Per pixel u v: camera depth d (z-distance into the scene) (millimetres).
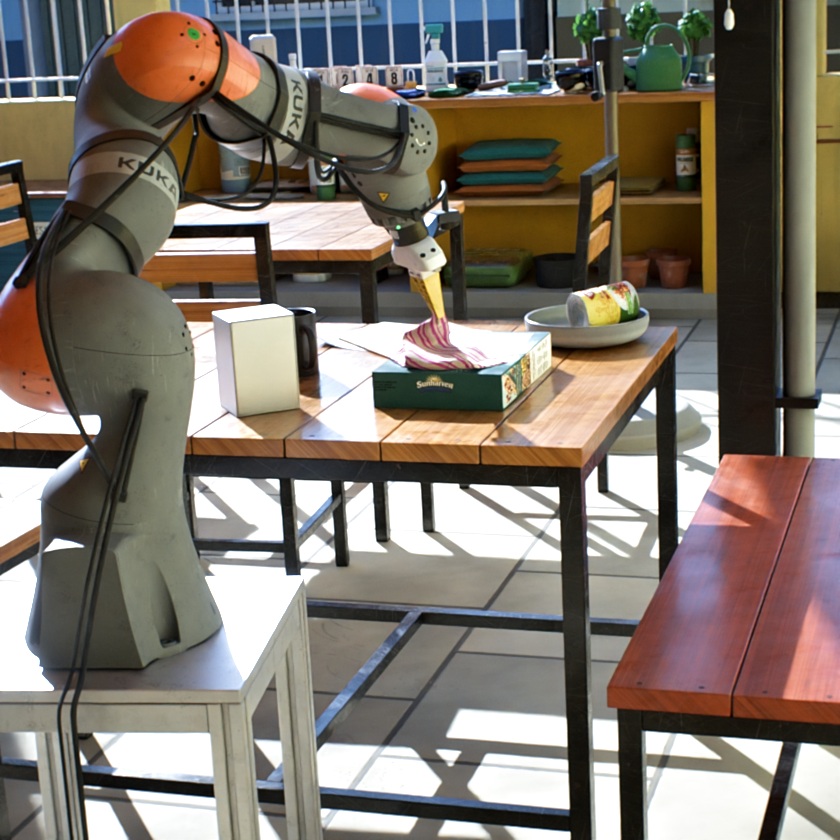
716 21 3279
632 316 3057
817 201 7091
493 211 7389
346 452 2508
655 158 7137
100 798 3083
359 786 3076
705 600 2586
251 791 2051
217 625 2189
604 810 2943
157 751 3258
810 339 3400
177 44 2259
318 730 2890
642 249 7245
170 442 2105
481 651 3646
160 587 2127
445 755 3178
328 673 3575
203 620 2162
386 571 4156
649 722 2302
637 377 2786
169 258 3669
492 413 2612
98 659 2079
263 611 2249
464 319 4965
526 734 3246
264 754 3222
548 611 3848
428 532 4423
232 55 2320
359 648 3697
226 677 2045
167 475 2118
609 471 4858
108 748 3282
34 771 2814
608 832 2869
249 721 2047
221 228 3615
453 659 3612
